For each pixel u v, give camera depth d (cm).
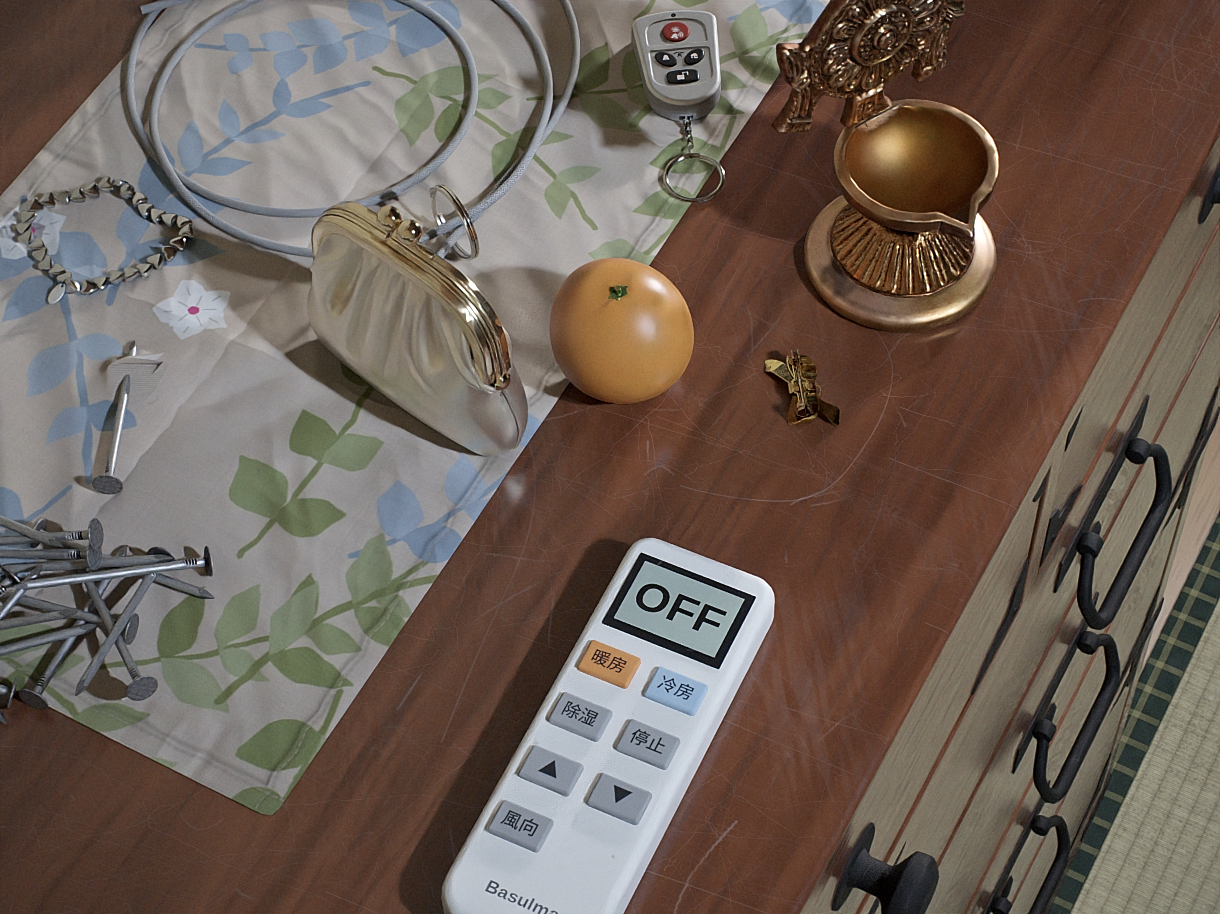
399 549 86.0
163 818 80.4
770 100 97.6
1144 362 107.1
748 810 80.1
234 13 100.6
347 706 82.5
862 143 90.1
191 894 78.8
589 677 81.0
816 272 91.9
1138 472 121.4
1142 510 130.6
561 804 78.4
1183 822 184.7
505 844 77.6
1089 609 110.1
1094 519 112.8
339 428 88.9
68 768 81.5
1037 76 98.1
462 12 100.6
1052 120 96.8
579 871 77.1
